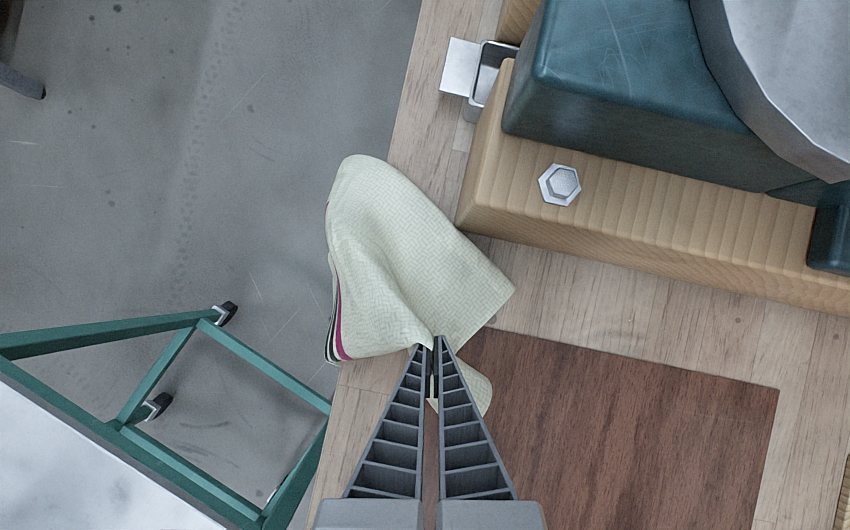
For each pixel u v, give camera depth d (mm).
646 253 244
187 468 980
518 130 201
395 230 290
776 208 220
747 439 321
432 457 309
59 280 1161
